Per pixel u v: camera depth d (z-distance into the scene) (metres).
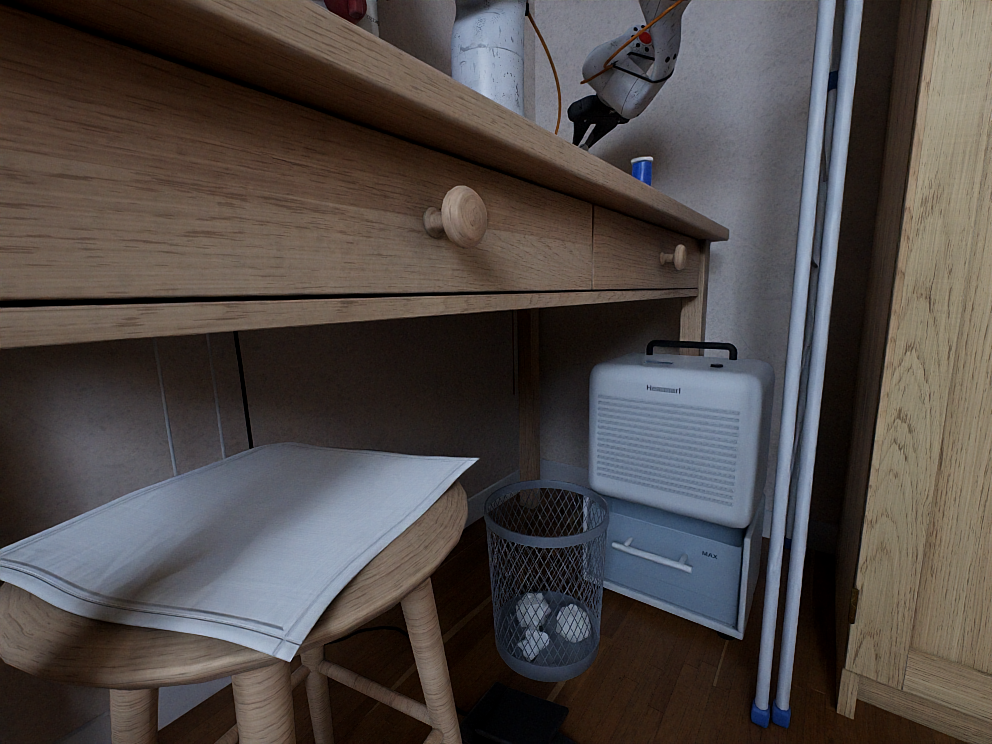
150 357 0.615
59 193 0.161
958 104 0.479
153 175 0.182
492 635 0.822
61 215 0.162
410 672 0.745
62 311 0.164
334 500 0.370
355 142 0.256
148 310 0.185
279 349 0.760
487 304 0.367
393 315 0.289
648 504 0.836
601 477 0.878
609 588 0.907
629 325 1.252
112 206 0.173
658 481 0.809
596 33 1.182
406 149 0.286
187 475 0.429
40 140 0.156
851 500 0.770
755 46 0.988
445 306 0.328
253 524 0.334
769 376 0.787
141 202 0.180
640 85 0.811
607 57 0.807
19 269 0.155
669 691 0.699
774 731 0.632
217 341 0.682
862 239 0.933
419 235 0.301
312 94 0.223
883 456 0.562
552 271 0.448
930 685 0.570
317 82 0.210
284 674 0.281
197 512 0.355
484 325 1.208
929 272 0.512
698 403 0.750
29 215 0.155
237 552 0.298
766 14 0.968
